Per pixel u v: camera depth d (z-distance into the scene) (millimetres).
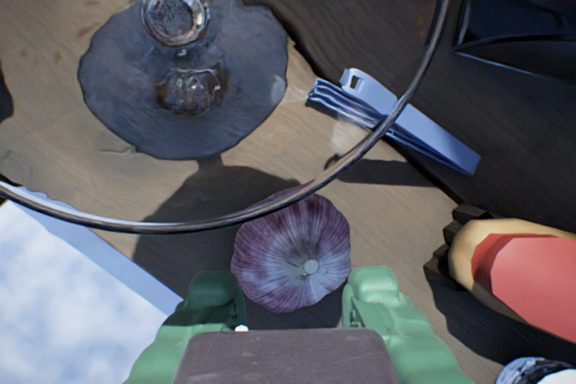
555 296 240
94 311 381
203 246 280
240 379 75
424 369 143
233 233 282
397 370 148
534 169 305
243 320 190
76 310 379
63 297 377
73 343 381
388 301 180
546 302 240
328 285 255
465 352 309
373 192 291
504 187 303
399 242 296
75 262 376
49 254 372
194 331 165
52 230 371
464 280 260
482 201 302
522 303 240
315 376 75
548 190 308
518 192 305
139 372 146
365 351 81
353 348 82
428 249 300
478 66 294
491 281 239
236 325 187
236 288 189
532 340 315
